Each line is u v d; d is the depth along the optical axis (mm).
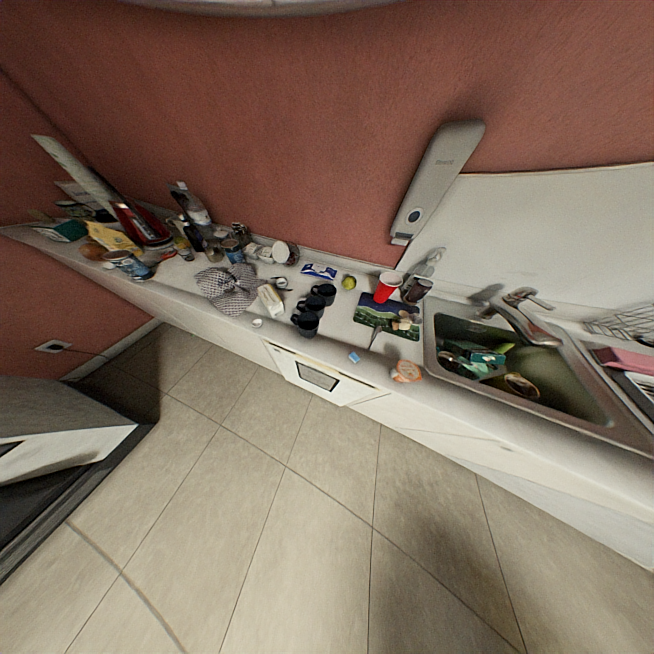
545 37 354
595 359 551
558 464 399
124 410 1127
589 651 798
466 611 801
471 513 944
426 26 375
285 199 713
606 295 571
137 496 963
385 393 569
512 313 540
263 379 1335
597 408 479
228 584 808
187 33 519
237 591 799
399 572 831
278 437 1102
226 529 886
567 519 817
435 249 618
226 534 878
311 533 878
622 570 908
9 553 809
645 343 586
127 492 974
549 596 844
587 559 910
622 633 828
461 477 1020
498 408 457
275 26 443
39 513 868
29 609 824
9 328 1050
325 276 766
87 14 603
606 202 444
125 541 885
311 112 502
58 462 797
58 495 877
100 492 981
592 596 860
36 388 1015
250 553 847
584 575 885
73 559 873
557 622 817
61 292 1130
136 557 859
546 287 597
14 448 683
